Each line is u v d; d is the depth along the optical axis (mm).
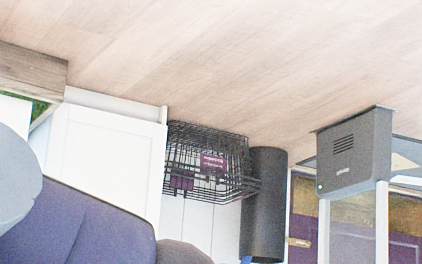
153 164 2916
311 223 3686
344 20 2272
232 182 3385
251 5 2223
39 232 89
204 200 3457
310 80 2701
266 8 2234
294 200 3672
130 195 2853
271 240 3294
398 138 3189
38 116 2776
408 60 2498
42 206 90
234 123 3163
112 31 2440
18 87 2550
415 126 3060
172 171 3353
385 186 2812
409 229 3945
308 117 3043
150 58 2614
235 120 3129
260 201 3340
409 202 3988
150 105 3026
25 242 88
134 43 2512
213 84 2791
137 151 2908
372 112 2890
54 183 95
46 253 88
